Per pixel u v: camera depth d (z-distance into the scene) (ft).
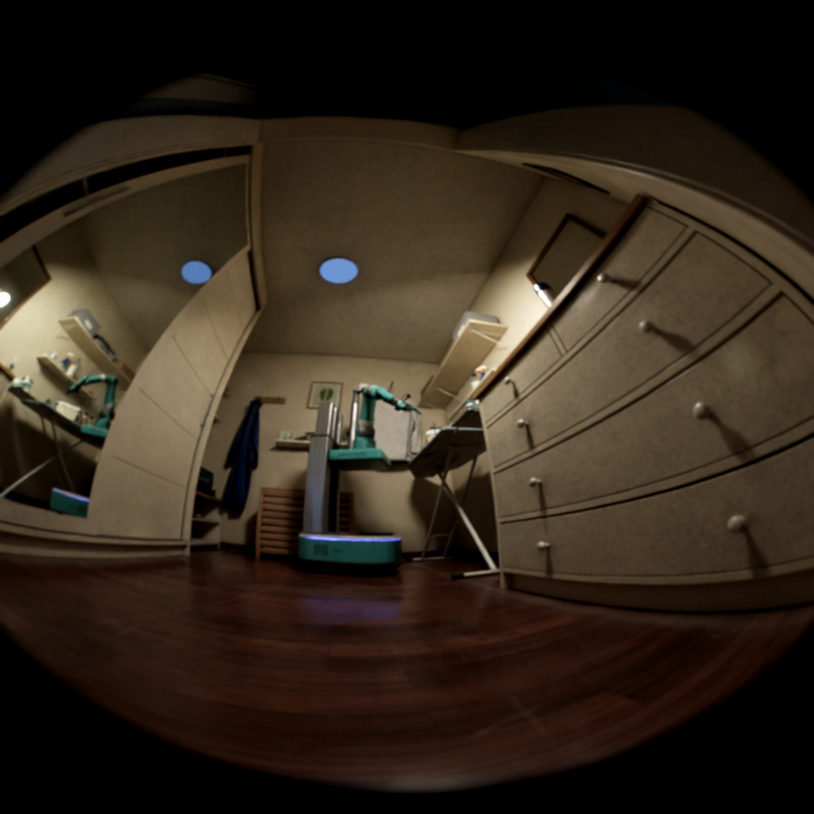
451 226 5.374
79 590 0.733
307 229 5.271
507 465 2.937
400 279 7.073
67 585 0.699
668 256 1.051
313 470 5.069
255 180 3.451
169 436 3.783
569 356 2.127
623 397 1.601
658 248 1.097
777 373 0.589
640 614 0.943
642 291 1.355
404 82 1.914
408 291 7.514
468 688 0.562
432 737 0.230
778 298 0.499
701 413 0.964
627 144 0.391
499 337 6.297
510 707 0.370
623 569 1.250
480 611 1.733
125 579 1.375
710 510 0.861
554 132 0.714
